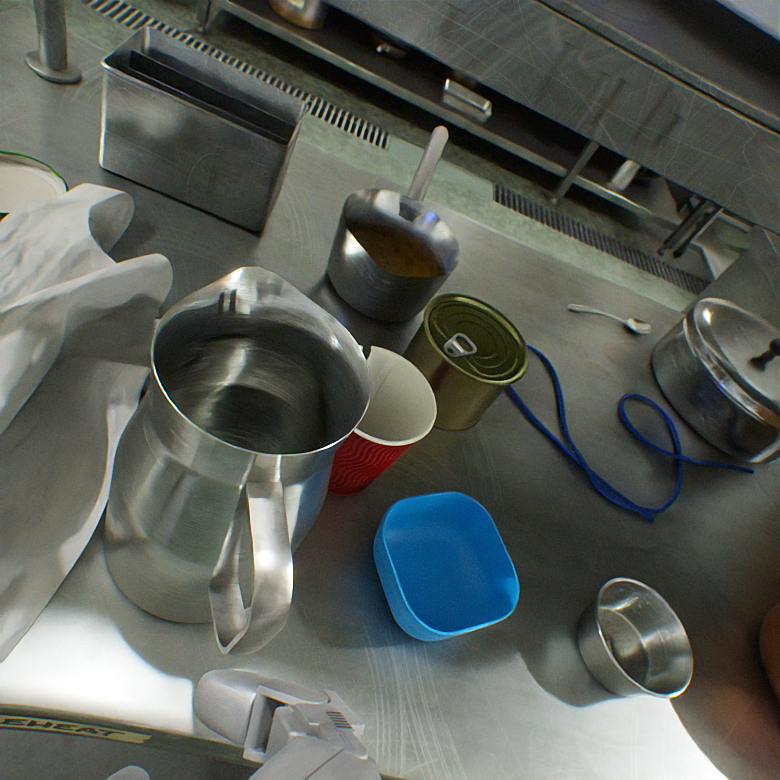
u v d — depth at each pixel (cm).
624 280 285.4
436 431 56.7
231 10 258.5
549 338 74.0
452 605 45.6
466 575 47.5
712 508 66.4
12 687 32.9
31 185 54.9
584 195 328.2
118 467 31.6
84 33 228.2
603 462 63.7
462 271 75.4
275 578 25.2
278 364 36.0
